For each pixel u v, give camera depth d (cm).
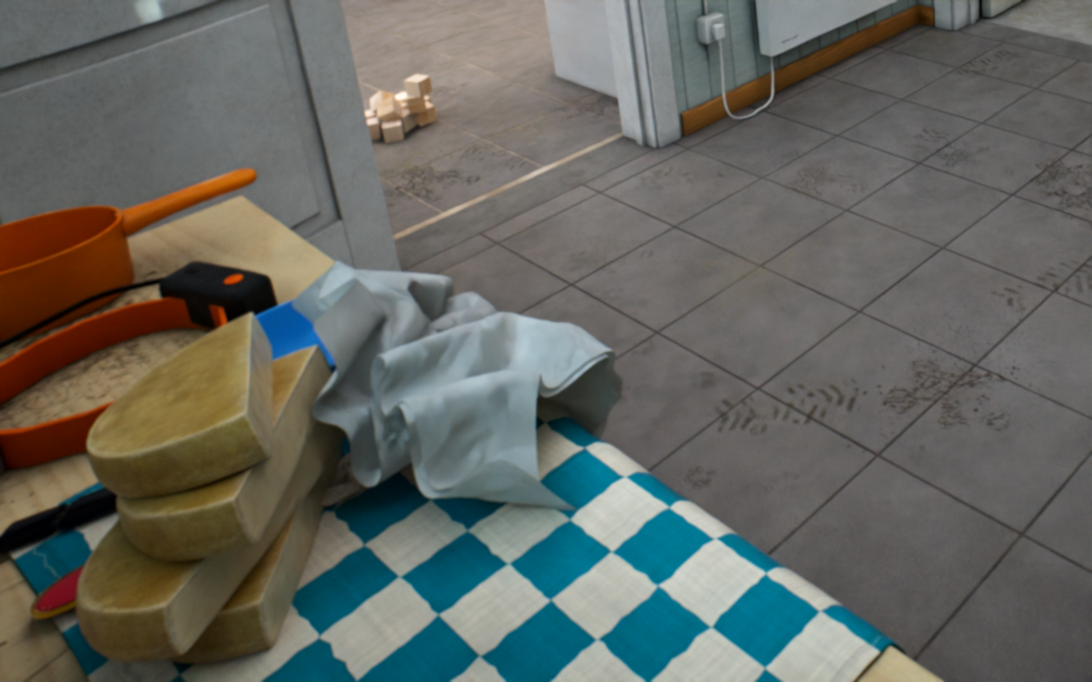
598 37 335.8
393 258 238.4
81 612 51.4
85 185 178.6
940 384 204.8
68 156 175.9
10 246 84.6
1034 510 174.5
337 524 60.7
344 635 54.0
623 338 222.2
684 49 306.3
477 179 291.0
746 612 54.1
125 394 57.6
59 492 65.6
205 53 194.4
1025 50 363.7
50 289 79.7
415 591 56.1
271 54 206.7
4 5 166.1
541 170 294.9
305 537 58.5
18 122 169.7
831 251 250.1
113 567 52.8
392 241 237.7
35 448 67.4
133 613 50.1
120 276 83.8
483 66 369.2
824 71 352.9
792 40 329.0
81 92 176.4
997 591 159.8
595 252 254.0
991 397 200.8
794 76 343.7
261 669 53.0
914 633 153.5
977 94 330.8
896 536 170.6
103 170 180.7
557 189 284.1
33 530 62.1
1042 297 229.9
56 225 85.8
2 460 67.5
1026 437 190.5
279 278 85.4
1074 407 197.3
